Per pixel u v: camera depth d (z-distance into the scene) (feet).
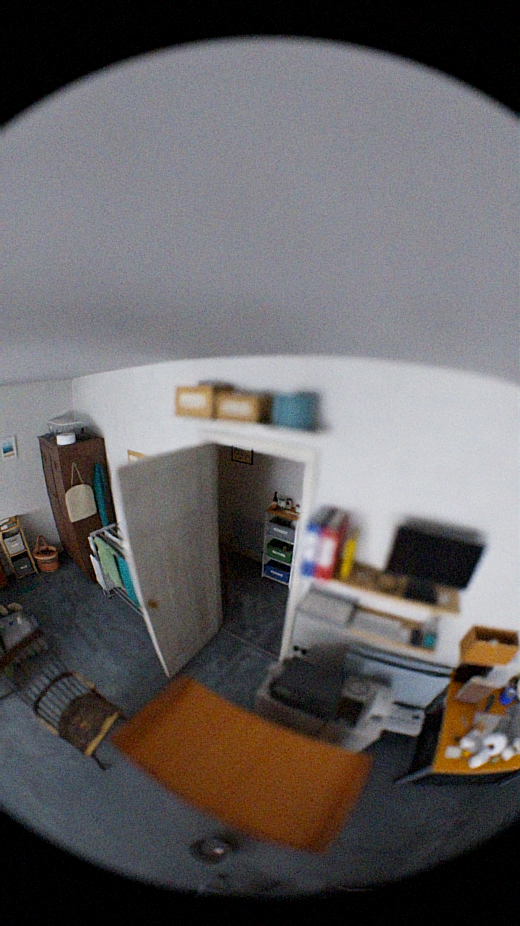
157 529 5.063
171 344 3.333
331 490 4.787
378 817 1.647
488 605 3.506
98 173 0.263
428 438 3.704
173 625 5.874
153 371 6.557
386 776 2.845
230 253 0.878
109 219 0.493
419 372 3.533
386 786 2.540
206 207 0.536
